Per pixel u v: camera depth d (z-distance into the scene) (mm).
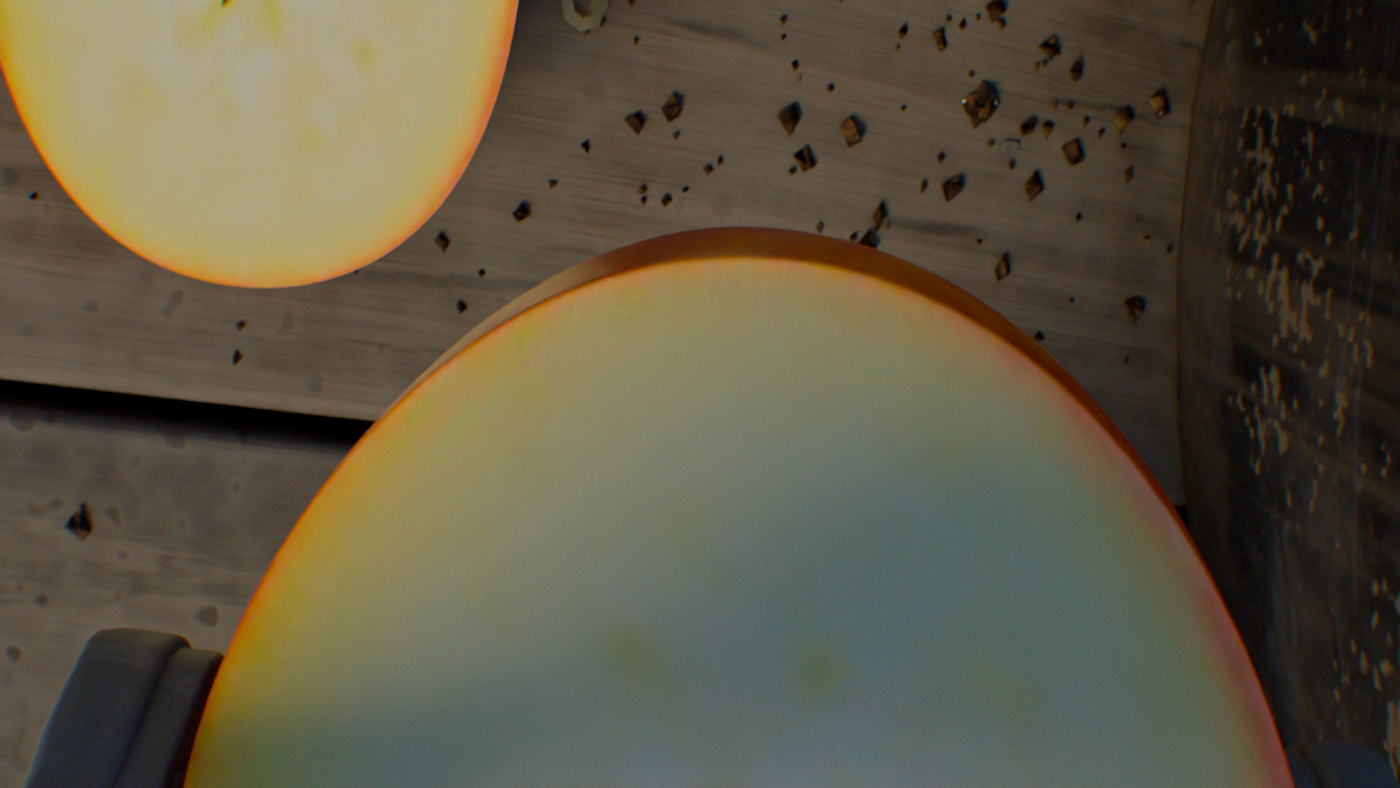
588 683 111
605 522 108
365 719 113
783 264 103
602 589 109
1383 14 259
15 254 267
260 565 291
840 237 316
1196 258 324
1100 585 106
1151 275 341
